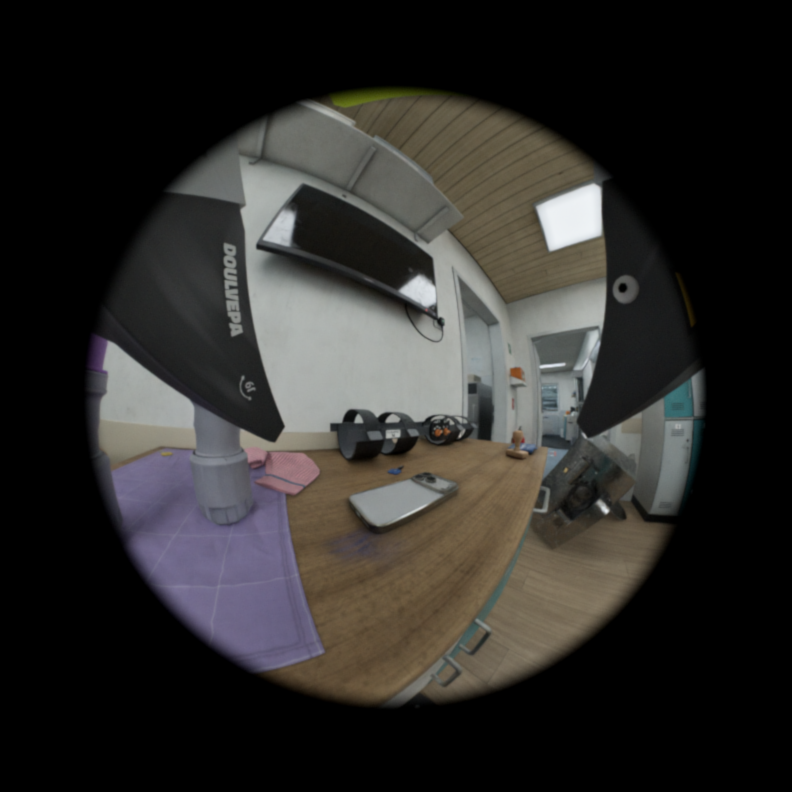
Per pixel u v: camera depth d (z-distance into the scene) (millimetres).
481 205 748
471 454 429
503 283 1631
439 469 321
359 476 274
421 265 638
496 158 341
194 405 83
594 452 600
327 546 105
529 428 1765
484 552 96
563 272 1101
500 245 1099
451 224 653
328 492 204
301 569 75
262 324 341
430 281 669
